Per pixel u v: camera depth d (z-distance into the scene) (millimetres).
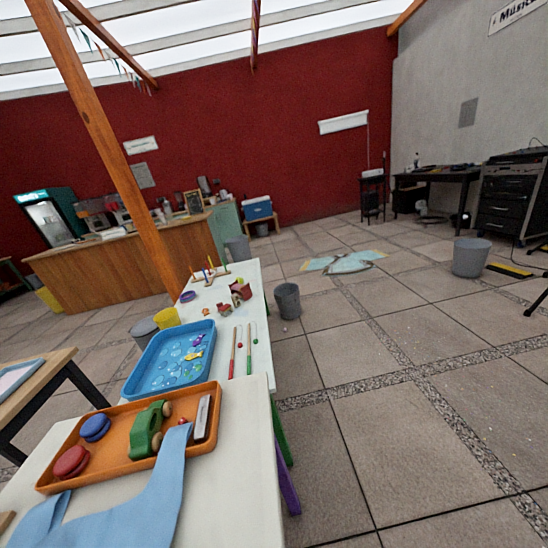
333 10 3006
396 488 855
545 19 2060
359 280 2295
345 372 1358
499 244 2353
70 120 3842
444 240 2720
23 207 3807
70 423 571
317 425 1119
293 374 1424
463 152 3120
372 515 805
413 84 3683
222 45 3394
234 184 4574
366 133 4453
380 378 1276
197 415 490
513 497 774
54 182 4201
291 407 1233
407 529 759
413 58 3565
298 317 1949
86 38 2207
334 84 4053
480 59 2650
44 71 3165
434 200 3820
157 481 390
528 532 702
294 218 5017
